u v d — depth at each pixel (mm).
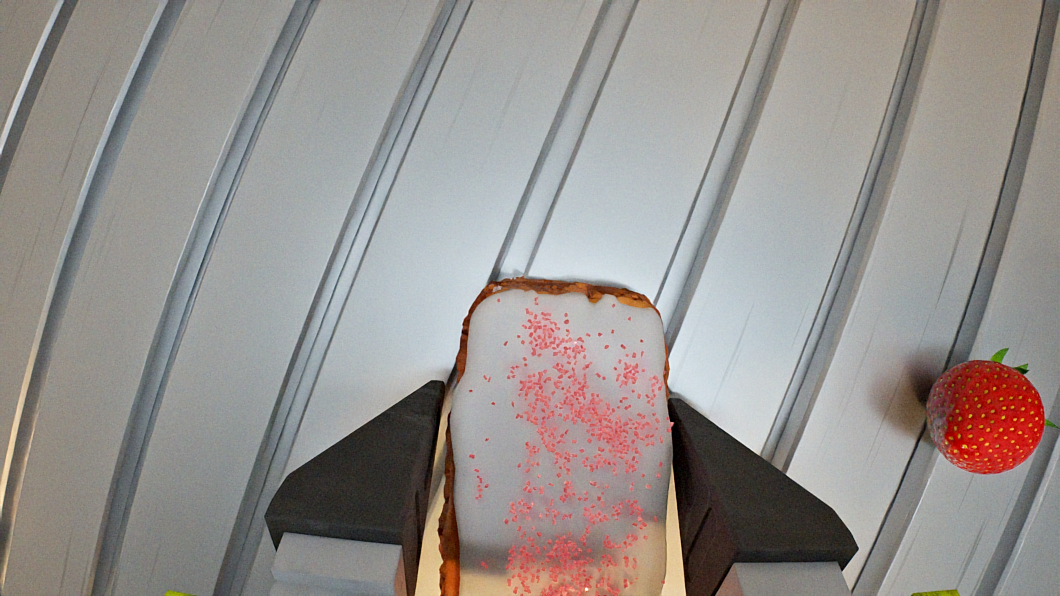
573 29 176
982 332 172
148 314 178
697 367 174
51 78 180
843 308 175
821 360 177
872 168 185
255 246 177
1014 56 173
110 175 189
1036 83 178
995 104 173
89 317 178
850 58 174
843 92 174
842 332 173
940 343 172
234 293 177
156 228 178
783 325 173
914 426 172
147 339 178
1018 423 134
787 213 174
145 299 178
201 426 177
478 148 176
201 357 177
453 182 176
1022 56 173
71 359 178
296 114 177
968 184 172
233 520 176
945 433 140
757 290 174
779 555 102
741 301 174
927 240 173
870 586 175
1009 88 173
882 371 172
